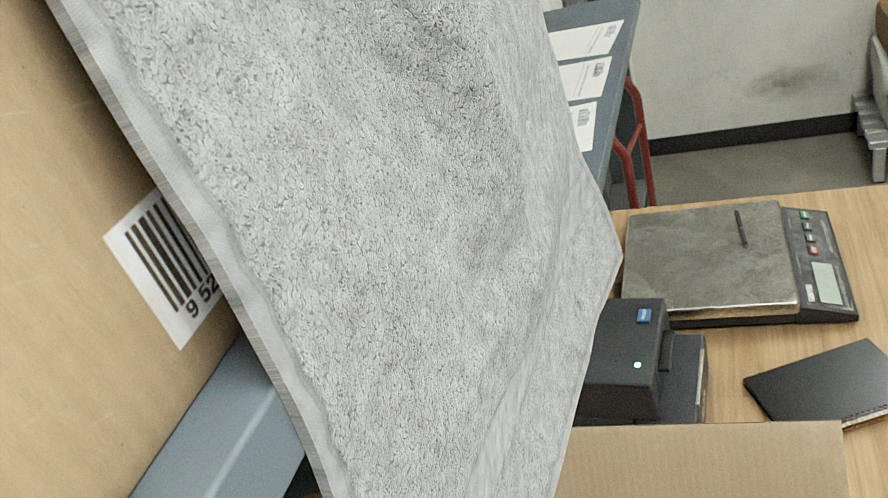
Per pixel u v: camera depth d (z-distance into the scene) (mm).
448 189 299
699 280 1353
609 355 1116
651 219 1556
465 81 294
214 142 182
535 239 379
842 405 1099
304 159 214
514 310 348
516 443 366
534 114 438
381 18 261
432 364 273
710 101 3442
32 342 152
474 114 304
